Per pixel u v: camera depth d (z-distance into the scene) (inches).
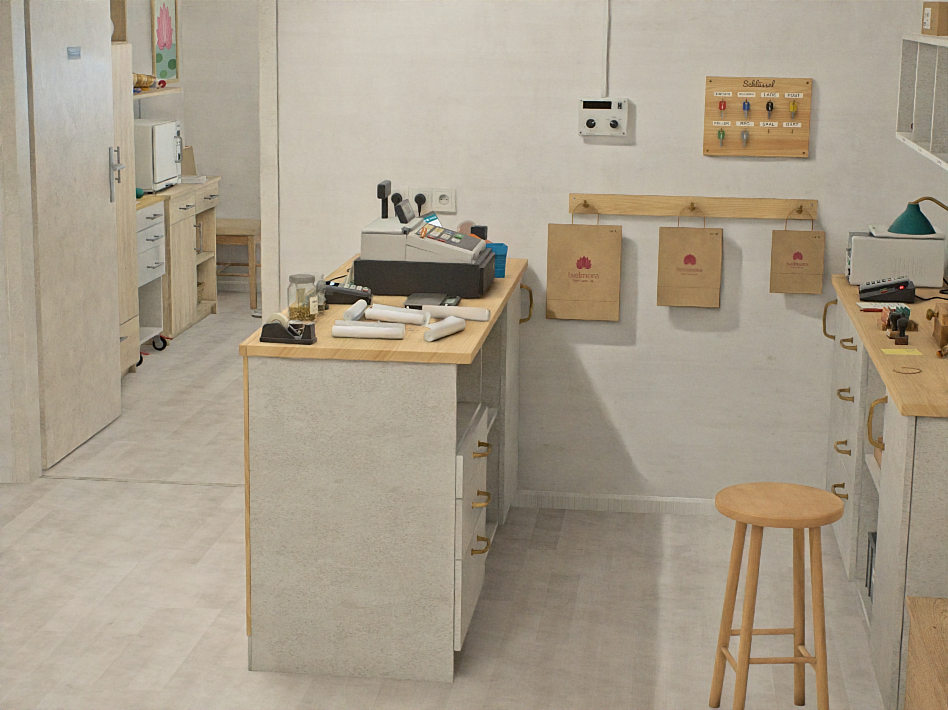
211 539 233.34
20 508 246.19
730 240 239.52
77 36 271.51
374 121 242.07
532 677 187.50
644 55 235.90
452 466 180.95
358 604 185.26
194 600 209.83
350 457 182.08
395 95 241.00
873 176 235.52
